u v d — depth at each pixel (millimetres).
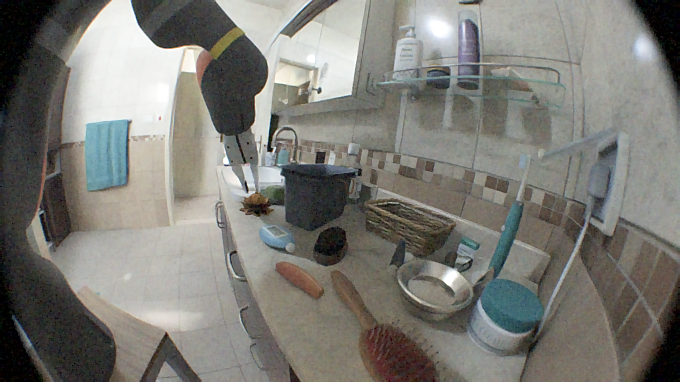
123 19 598
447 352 174
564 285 155
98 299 202
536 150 315
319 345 182
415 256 411
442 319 214
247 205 525
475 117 431
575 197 230
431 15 457
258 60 290
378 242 460
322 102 755
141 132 1328
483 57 374
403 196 640
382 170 713
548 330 131
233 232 394
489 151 414
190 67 2864
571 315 95
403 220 413
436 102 517
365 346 177
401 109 622
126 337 181
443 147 519
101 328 132
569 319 95
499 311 161
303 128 1180
